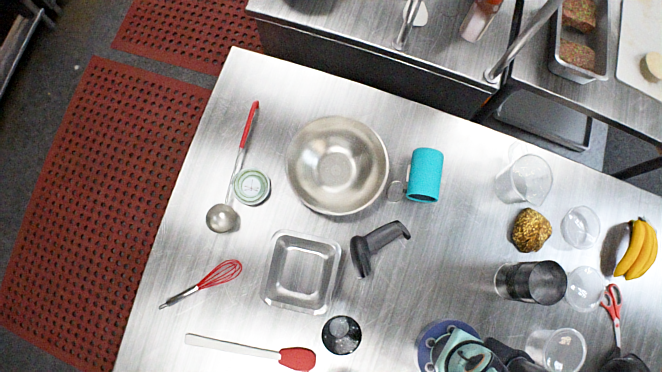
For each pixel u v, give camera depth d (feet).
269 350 3.463
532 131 5.746
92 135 6.665
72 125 6.694
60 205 6.482
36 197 6.477
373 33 3.826
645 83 3.742
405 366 3.445
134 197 6.525
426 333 3.348
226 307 3.522
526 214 3.576
